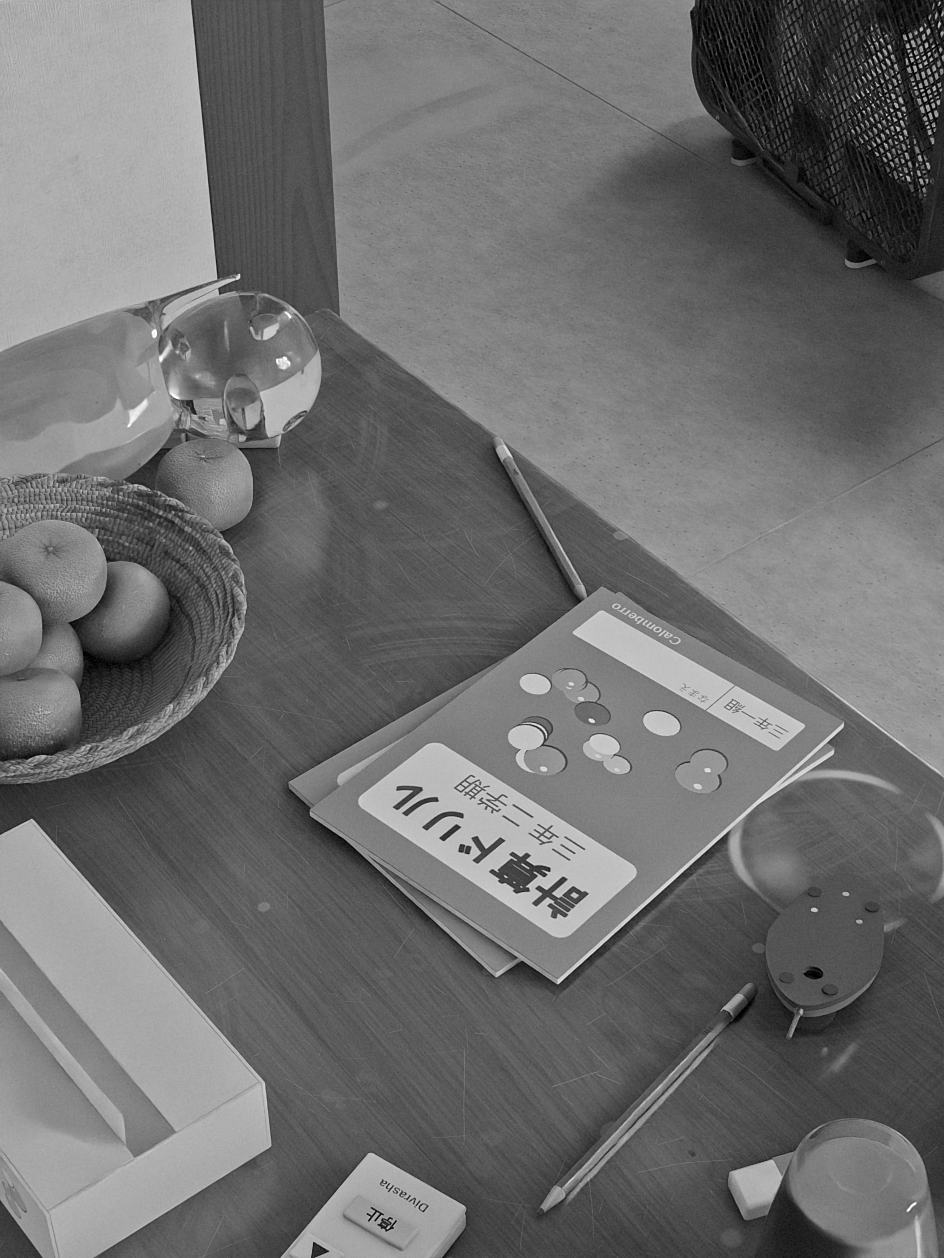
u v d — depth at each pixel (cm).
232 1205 107.1
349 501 146.6
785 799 126.6
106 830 125.1
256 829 125.1
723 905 120.8
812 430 260.9
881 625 235.8
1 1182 105.4
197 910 120.7
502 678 132.6
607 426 261.7
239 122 199.2
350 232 293.0
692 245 290.3
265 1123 108.2
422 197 299.3
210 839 124.5
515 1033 114.5
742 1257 104.8
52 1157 103.1
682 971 117.4
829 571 242.3
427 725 129.7
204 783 127.7
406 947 118.7
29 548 128.7
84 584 128.4
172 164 197.2
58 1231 102.1
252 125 200.2
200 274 205.9
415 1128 110.2
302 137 204.6
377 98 319.0
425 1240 103.6
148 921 120.2
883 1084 112.1
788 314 278.6
